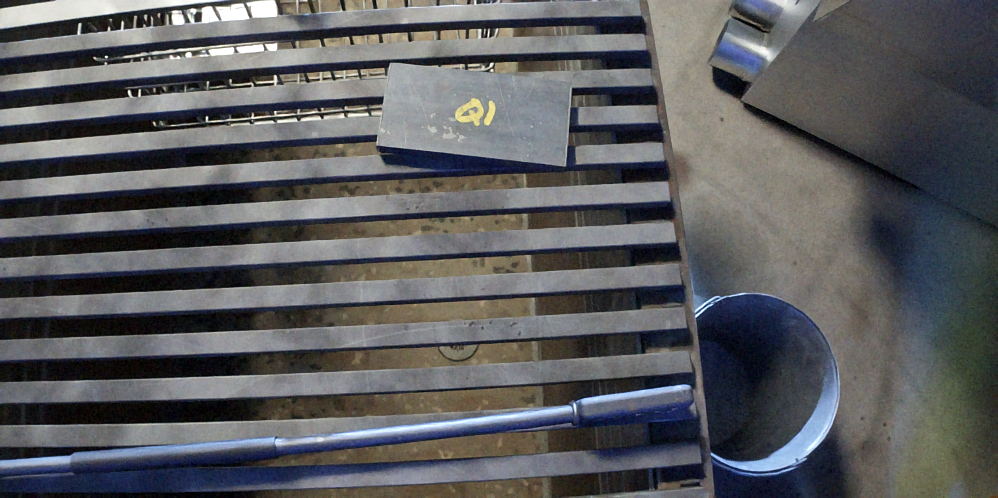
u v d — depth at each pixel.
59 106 0.404
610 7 0.421
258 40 0.422
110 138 0.399
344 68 0.417
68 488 0.351
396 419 0.362
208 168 0.395
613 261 0.429
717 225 1.519
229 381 0.366
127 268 0.380
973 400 1.425
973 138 1.288
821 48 1.287
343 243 0.384
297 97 0.405
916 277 1.493
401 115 0.392
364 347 0.371
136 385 0.365
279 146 0.405
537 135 0.390
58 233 0.385
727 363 1.434
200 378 0.366
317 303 0.376
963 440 1.404
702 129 1.574
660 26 1.638
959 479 1.384
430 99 0.395
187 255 0.382
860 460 1.396
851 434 1.409
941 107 1.260
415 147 0.388
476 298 0.380
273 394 0.365
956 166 1.388
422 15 0.419
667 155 0.409
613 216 0.422
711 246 1.507
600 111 0.404
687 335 0.383
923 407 1.422
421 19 0.418
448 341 0.372
